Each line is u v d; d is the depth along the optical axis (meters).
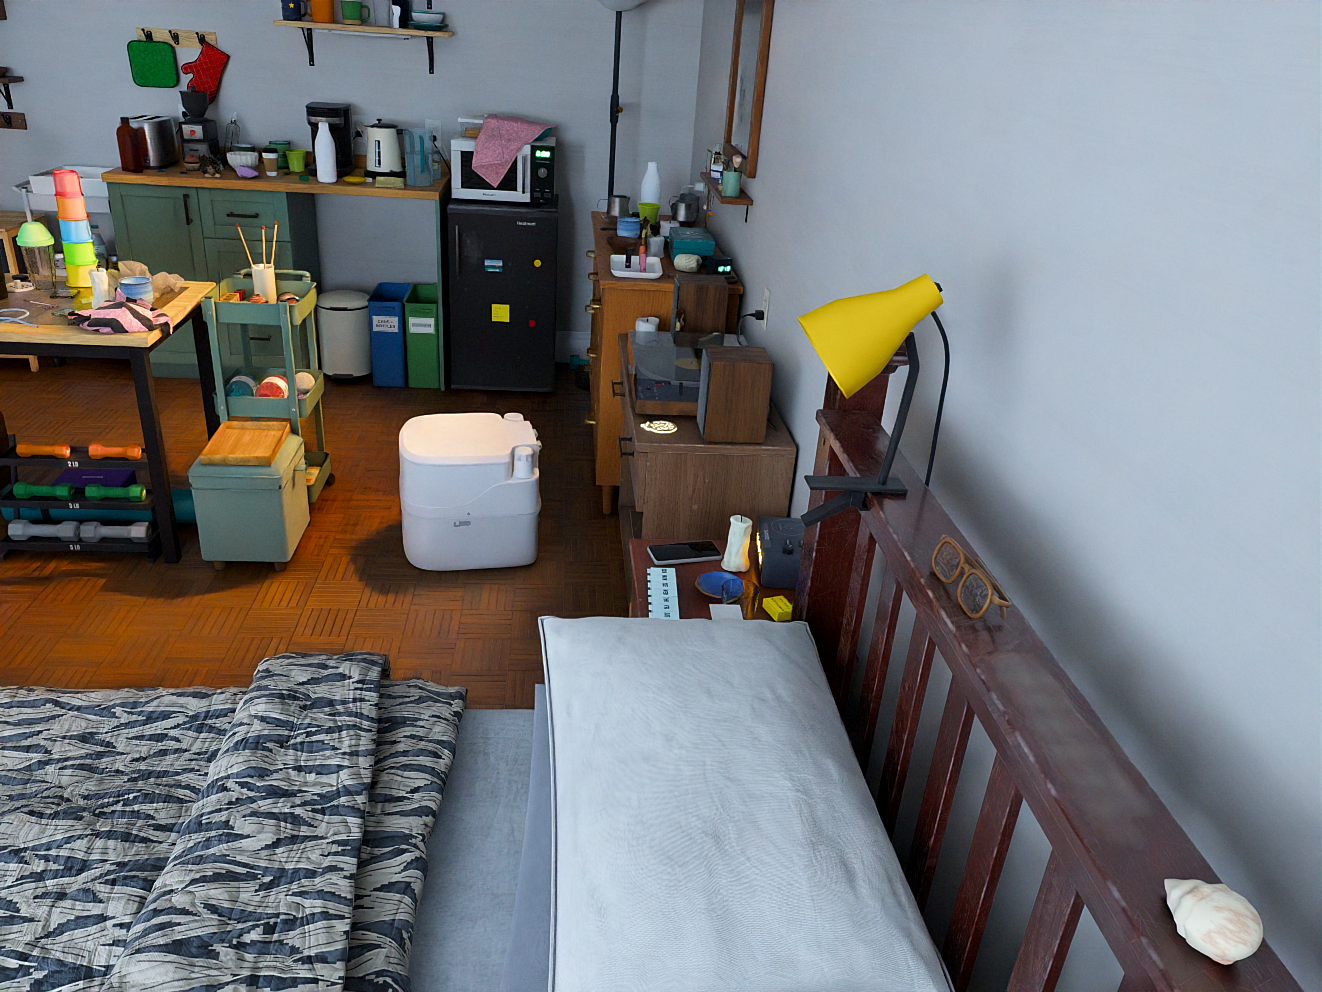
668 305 3.276
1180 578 0.980
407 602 3.020
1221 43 0.938
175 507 3.293
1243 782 0.885
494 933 1.255
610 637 1.406
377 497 3.629
